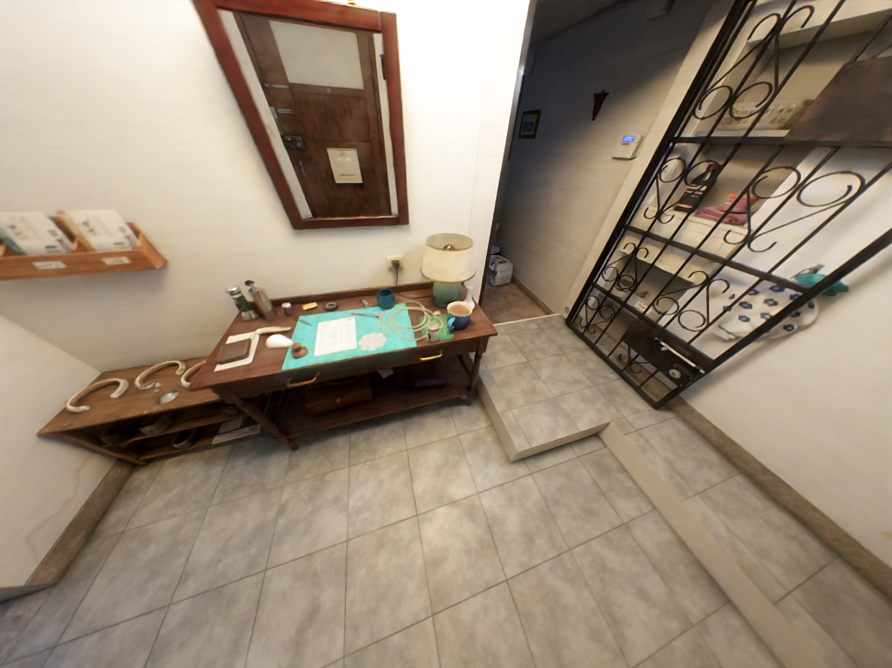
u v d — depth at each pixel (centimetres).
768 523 96.8
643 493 117.5
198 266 93.8
